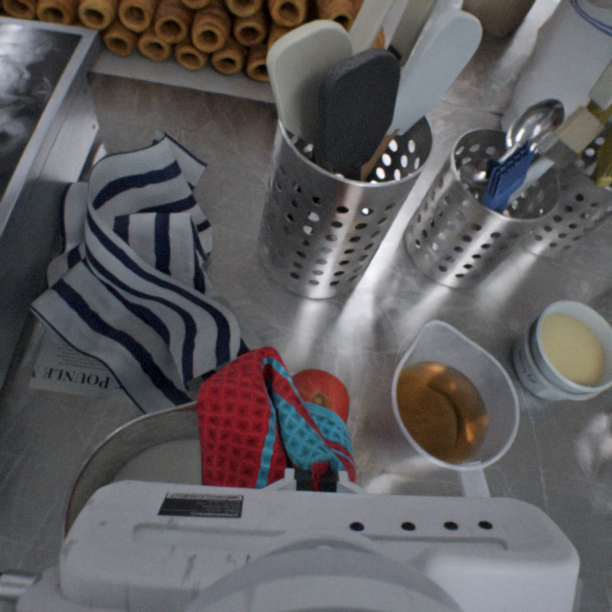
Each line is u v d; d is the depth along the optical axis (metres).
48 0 0.514
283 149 0.364
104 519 0.187
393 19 0.742
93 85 0.576
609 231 0.629
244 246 0.516
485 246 0.501
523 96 0.617
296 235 0.420
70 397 0.419
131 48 0.584
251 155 0.571
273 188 0.410
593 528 0.452
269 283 0.503
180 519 0.193
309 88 0.314
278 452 0.290
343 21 0.554
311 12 0.611
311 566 0.120
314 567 0.120
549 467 0.472
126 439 0.297
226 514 0.199
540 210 0.482
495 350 0.518
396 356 0.494
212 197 0.536
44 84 0.433
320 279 0.469
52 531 0.372
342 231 0.398
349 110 0.290
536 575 0.156
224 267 0.501
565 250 0.573
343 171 0.347
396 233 0.560
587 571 0.433
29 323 0.440
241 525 0.192
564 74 0.576
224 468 0.290
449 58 0.335
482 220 0.440
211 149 0.565
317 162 0.405
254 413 0.293
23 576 0.165
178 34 0.563
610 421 0.506
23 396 0.412
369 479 0.436
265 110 0.607
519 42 0.785
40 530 0.371
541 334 0.487
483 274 0.520
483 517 0.206
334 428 0.391
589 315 0.493
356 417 0.459
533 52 0.705
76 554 0.164
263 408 0.296
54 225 0.462
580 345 0.490
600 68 0.549
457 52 0.333
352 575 0.117
